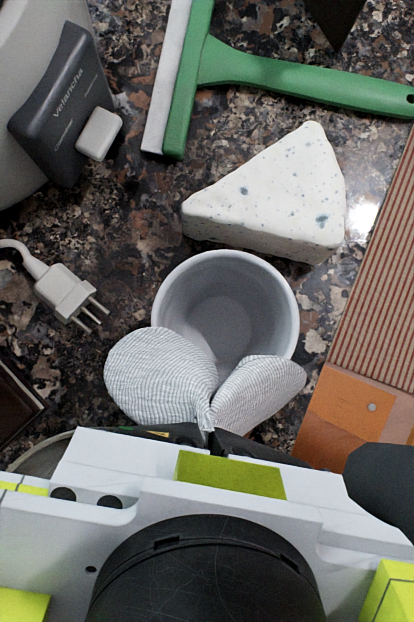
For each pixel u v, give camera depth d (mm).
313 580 123
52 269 374
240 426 264
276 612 99
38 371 387
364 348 1290
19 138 293
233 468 137
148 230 396
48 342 388
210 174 400
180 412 235
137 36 406
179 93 387
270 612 99
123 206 397
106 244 394
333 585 129
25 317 389
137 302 392
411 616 110
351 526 140
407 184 1325
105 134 333
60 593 129
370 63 410
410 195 1323
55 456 352
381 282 1307
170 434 185
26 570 127
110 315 391
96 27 406
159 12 408
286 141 334
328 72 394
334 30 395
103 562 126
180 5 398
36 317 389
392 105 394
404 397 1295
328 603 130
